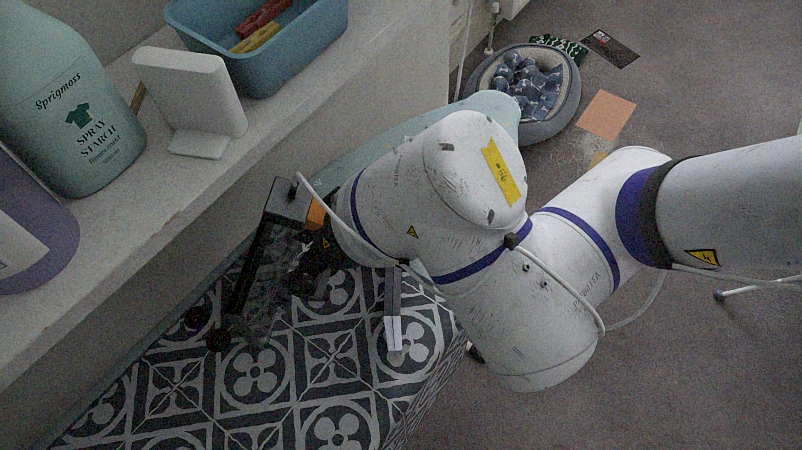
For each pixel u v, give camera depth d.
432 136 0.404
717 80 2.180
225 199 0.793
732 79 2.181
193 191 0.450
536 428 1.490
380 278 0.790
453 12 2.018
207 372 0.721
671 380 1.555
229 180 0.472
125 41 0.537
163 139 0.481
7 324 0.391
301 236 0.671
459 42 2.147
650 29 2.349
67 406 0.742
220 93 0.432
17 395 0.658
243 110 0.498
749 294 1.692
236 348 0.737
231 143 0.477
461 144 0.401
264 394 0.704
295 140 0.865
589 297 0.448
